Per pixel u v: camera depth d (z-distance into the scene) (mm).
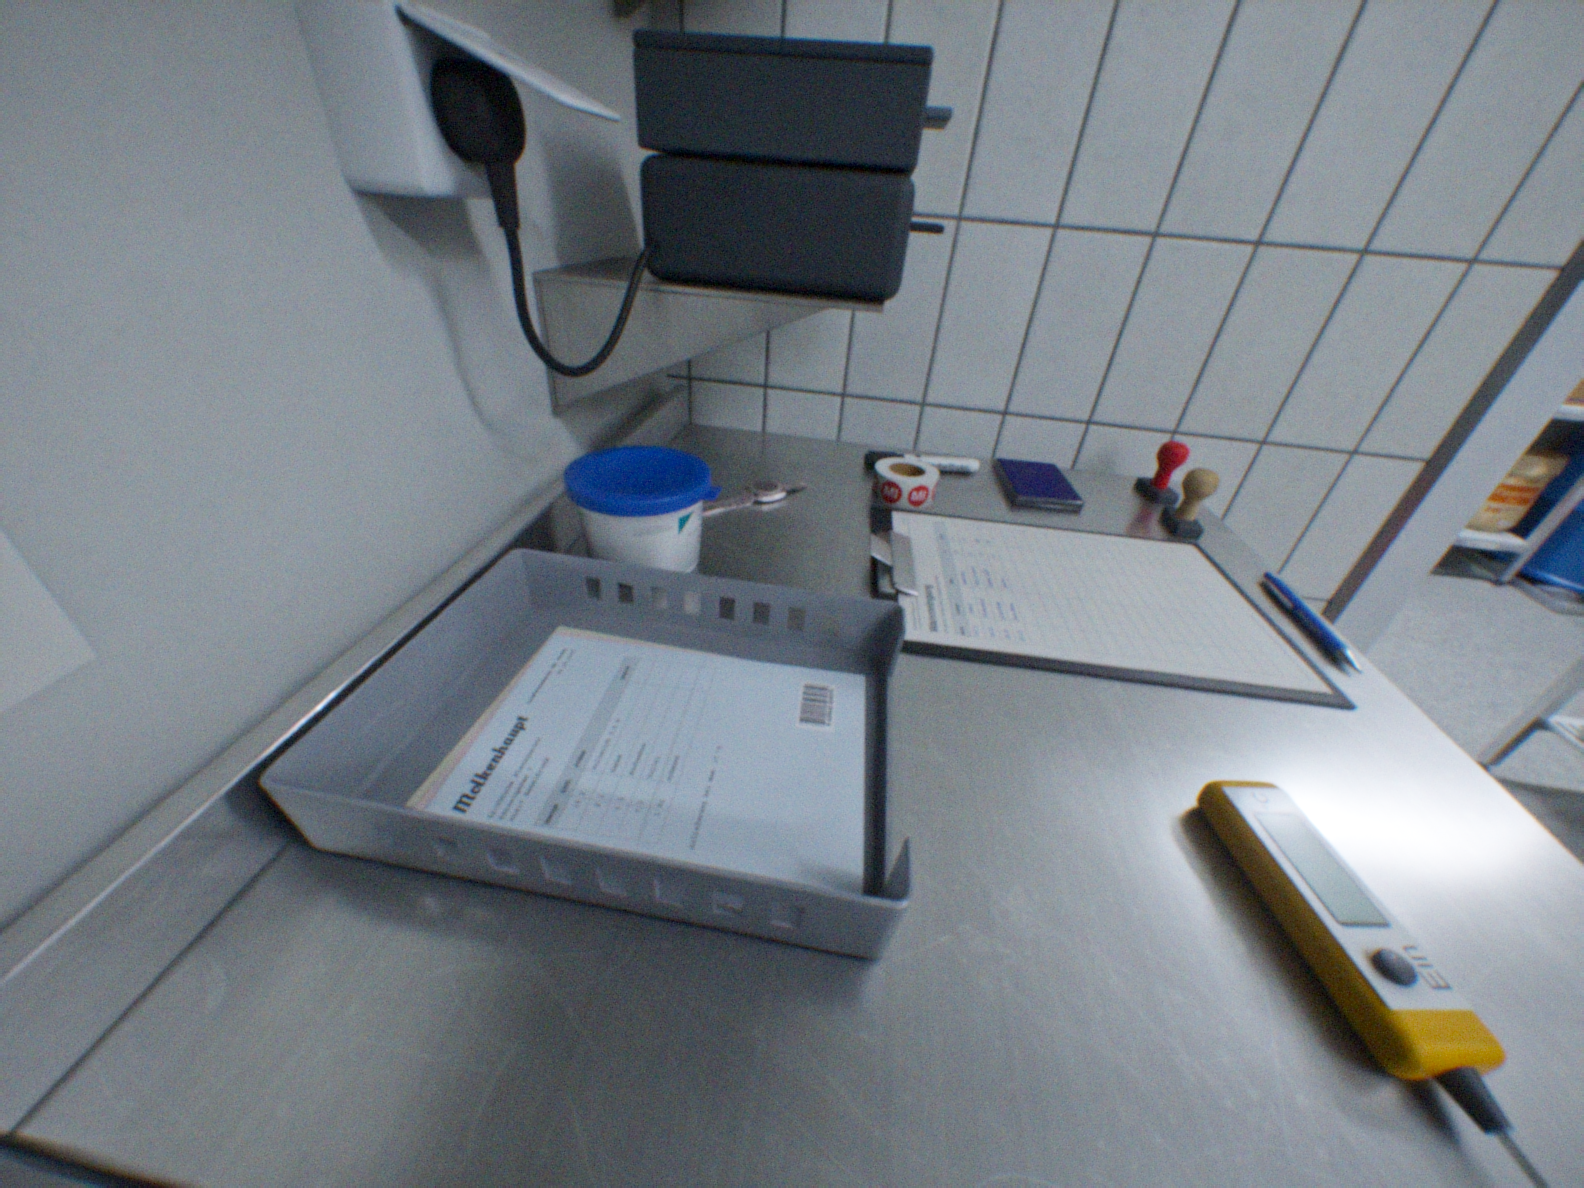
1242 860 287
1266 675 416
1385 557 885
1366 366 664
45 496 200
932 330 712
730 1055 215
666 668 375
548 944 242
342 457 313
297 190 269
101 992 204
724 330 459
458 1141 191
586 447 591
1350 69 542
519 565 407
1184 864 293
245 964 228
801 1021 225
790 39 371
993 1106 208
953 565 516
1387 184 580
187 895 228
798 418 795
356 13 255
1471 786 348
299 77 263
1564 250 586
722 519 568
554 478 536
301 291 278
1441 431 687
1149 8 541
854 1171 191
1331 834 313
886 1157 195
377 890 255
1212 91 564
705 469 465
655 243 436
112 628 224
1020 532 579
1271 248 621
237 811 243
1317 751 364
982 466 736
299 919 243
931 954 249
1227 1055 226
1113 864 290
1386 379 667
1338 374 672
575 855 230
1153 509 660
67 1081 197
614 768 308
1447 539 857
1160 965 252
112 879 204
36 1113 190
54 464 201
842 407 778
